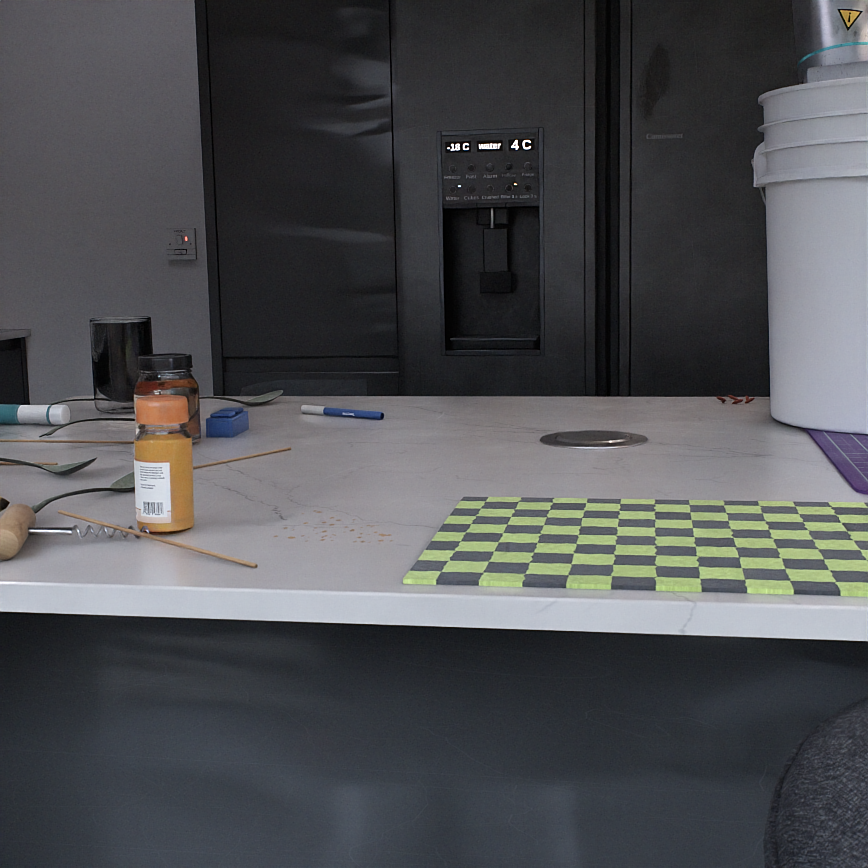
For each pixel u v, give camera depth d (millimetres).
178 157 3343
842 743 650
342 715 1156
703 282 2418
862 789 617
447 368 2533
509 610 741
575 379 2491
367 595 755
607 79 2477
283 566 821
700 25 2347
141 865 1218
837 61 1339
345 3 2595
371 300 2682
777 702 1082
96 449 1326
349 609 758
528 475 1125
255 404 1658
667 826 1117
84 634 1190
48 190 3422
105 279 3432
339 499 1036
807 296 1316
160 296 3412
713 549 830
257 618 770
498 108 2436
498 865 1152
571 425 1428
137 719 1194
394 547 867
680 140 2385
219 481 1128
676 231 2412
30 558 857
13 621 1201
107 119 3361
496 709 1128
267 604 767
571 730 1119
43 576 809
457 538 876
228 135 2682
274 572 806
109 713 1198
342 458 1237
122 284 3426
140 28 3307
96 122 3368
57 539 912
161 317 3421
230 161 2690
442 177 2474
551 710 1119
